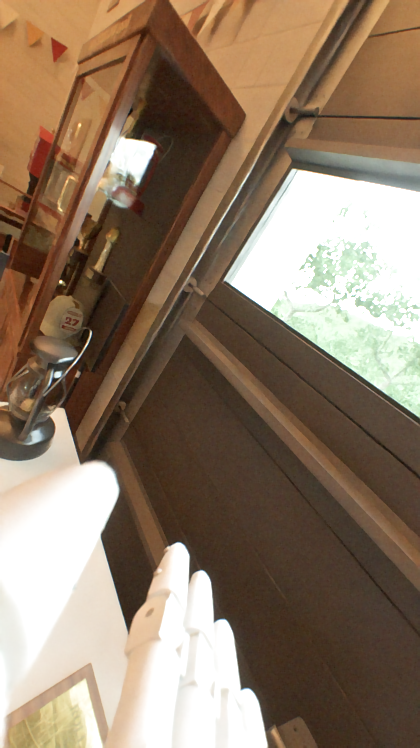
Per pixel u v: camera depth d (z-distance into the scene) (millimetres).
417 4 661
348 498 537
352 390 618
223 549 773
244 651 682
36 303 1181
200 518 848
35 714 360
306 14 991
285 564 651
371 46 726
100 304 1125
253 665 661
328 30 762
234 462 798
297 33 1006
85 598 509
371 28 733
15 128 3722
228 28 1325
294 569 636
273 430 730
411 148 618
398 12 691
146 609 86
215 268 993
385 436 561
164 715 60
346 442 608
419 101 622
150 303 1369
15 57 3361
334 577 579
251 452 766
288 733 581
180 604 92
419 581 446
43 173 1573
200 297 1018
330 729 536
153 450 1058
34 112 3722
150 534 936
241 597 712
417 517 505
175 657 74
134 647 74
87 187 1003
